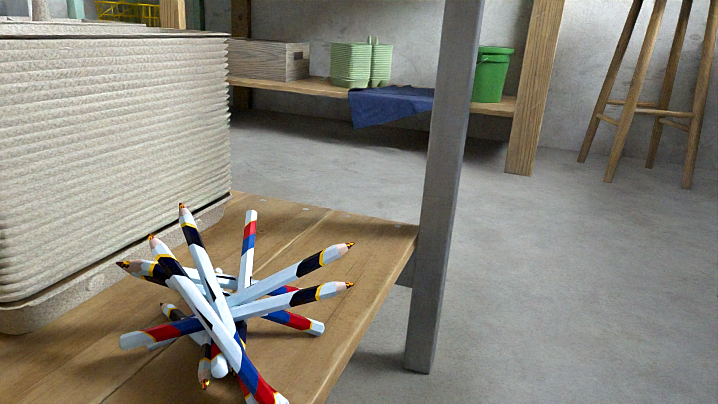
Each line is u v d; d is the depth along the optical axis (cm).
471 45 51.8
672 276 99.7
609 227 123.5
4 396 31.8
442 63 53.4
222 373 31.0
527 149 160.4
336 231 60.3
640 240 116.8
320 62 230.7
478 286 90.6
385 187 142.3
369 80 193.9
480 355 71.3
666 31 182.3
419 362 66.3
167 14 189.4
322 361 37.1
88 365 35.1
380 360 68.8
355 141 195.1
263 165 155.3
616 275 98.5
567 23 192.2
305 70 212.8
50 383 33.2
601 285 94.1
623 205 140.8
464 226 117.9
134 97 42.7
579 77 196.5
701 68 151.0
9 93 32.5
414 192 139.7
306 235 58.6
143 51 42.7
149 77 44.4
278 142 185.2
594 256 106.4
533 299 87.4
